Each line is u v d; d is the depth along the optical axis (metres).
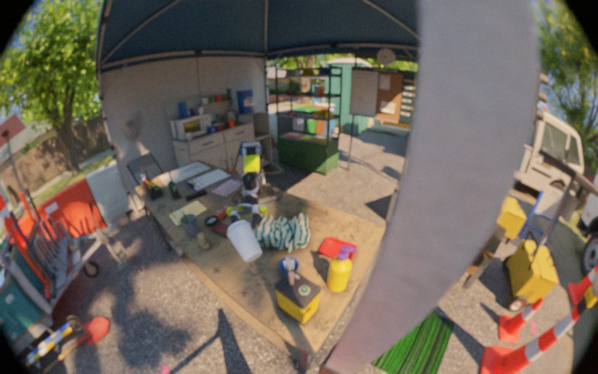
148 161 2.048
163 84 2.019
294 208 1.095
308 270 0.732
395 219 0.069
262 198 1.154
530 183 2.300
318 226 0.960
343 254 0.576
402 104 2.314
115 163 1.960
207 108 2.666
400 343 0.978
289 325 0.537
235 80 2.966
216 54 2.483
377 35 1.991
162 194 1.219
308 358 0.626
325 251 0.813
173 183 1.131
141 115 1.926
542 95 0.767
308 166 3.245
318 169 3.153
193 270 1.333
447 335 0.932
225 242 0.860
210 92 2.679
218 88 2.767
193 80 2.365
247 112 3.015
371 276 0.089
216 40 2.200
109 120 1.575
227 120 2.792
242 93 2.821
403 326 0.090
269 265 0.754
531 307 0.571
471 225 0.050
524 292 0.783
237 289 0.649
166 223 0.962
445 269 0.062
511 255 1.191
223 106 2.890
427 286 0.070
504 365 0.432
